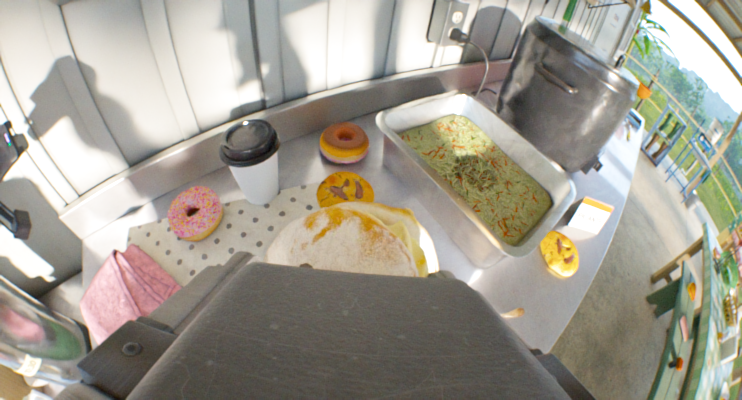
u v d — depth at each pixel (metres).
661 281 1.349
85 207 0.322
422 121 0.519
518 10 0.643
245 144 0.354
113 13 0.195
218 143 0.441
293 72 0.461
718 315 0.397
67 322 0.271
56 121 0.221
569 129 0.455
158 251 0.367
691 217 1.980
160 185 0.416
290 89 0.486
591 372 0.995
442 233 0.439
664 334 1.048
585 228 0.467
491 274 0.400
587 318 1.206
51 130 0.221
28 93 0.154
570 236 0.457
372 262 0.104
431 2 0.488
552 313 0.360
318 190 0.456
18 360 0.108
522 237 0.381
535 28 0.428
